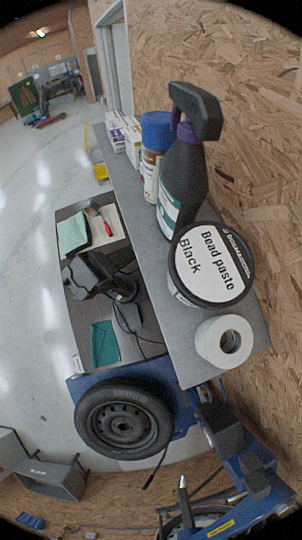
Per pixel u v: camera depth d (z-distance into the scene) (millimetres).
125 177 403
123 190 389
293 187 146
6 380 1397
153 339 735
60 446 1152
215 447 261
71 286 393
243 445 240
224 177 282
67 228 883
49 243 1890
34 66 2252
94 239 889
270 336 277
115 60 600
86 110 3153
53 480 573
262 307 293
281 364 243
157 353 716
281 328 241
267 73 62
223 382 617
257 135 156
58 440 1183
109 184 2120
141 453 573
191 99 97
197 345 265
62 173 2267
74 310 783
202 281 206
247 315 294
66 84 3988
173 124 161
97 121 2817
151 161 250
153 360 957
